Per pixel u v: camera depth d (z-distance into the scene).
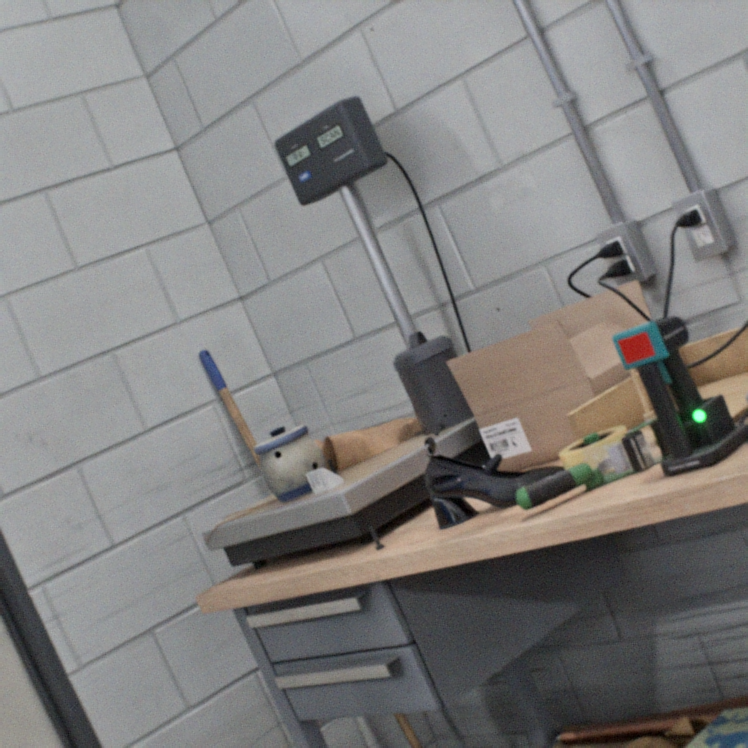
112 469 3.143
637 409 2.384
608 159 2.591
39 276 3.134
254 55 3.153
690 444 1.909
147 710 3.054
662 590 2.856
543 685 3.201
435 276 3.004
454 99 2.797
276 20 3.066
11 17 3.232
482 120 2.774
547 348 2.397
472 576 2.522
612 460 2.056
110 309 3.235
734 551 2.693
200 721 3.131
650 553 2.846
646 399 2.406
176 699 3.107
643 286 2.637
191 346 3.354
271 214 3.299
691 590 2.801
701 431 1.889
